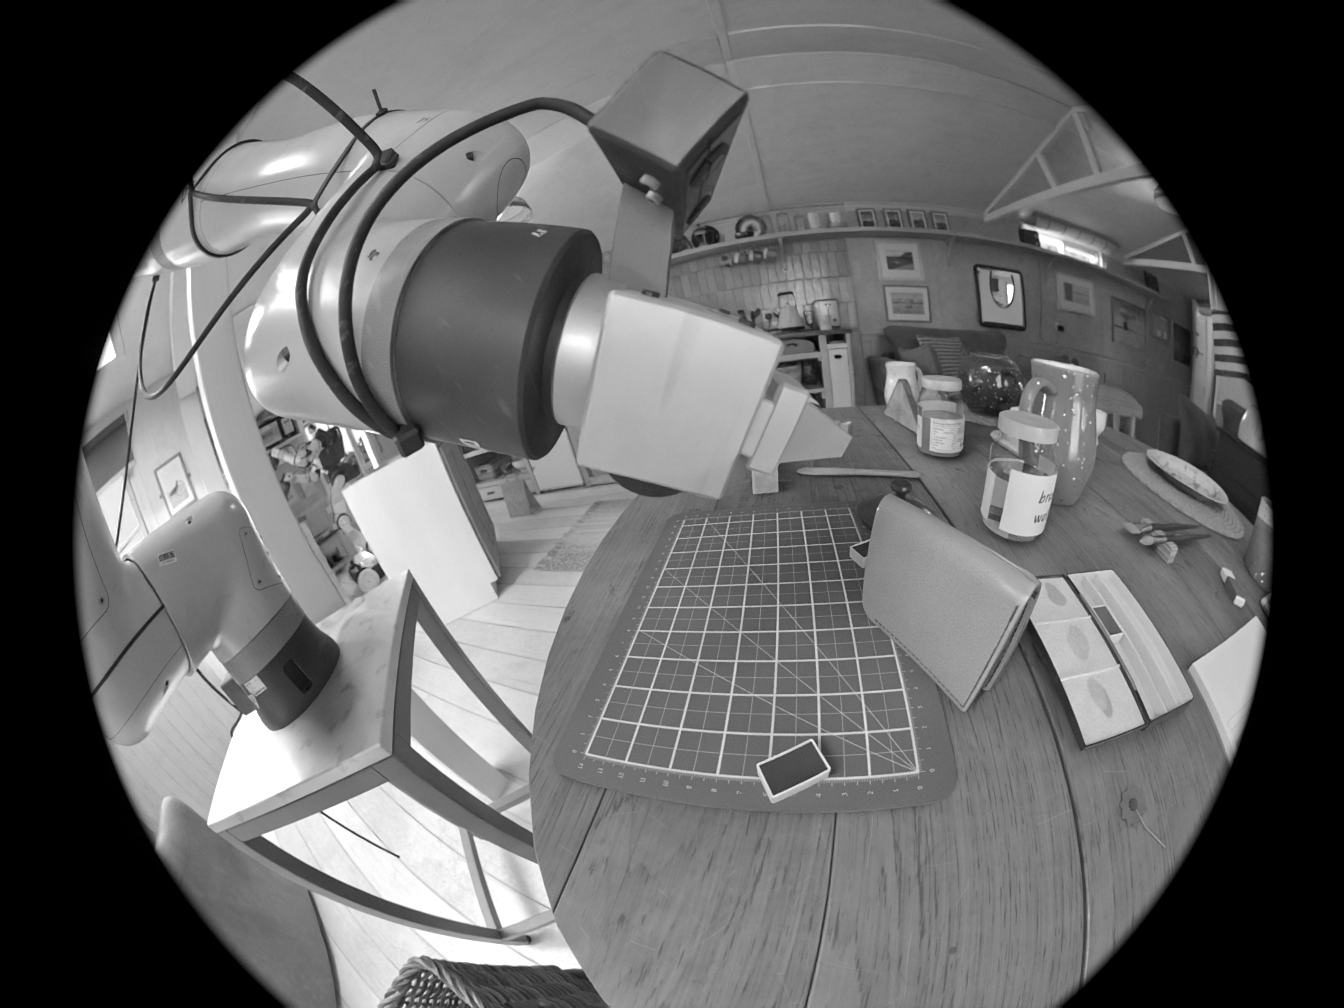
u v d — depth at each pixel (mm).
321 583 458
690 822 137
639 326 89
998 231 1247
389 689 245
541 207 1520
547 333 101
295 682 221
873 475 386
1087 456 191
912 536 158
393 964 277
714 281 2273
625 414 106
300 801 142
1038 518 198
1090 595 144
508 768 900
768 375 97
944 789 108
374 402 90
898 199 1423
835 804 124
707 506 419
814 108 780
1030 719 113
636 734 184
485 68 296
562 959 406
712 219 1960
